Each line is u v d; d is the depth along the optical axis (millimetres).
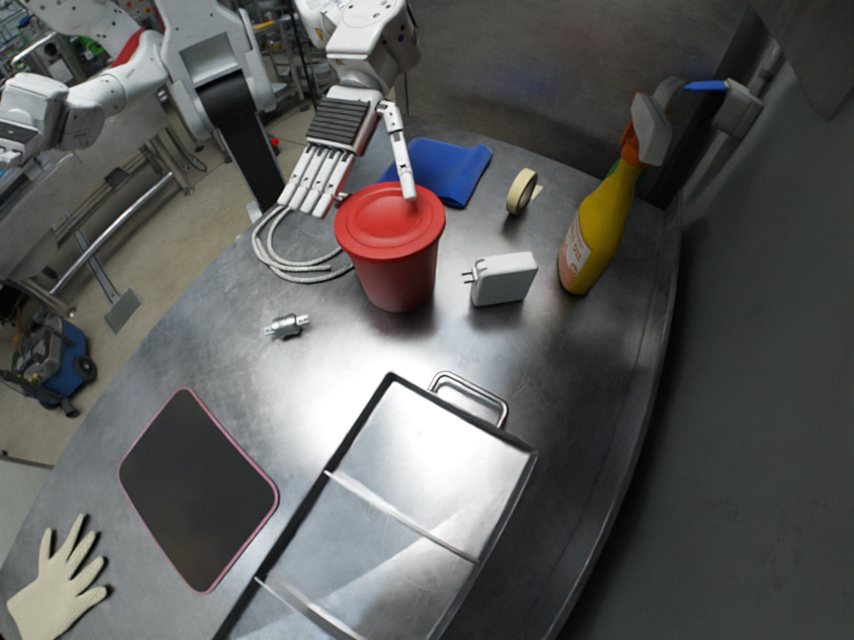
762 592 95
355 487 322
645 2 338
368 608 257
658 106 240
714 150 468
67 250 1865
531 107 638
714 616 114
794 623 65
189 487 312
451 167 586
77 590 212
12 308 1459
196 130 558
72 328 1251
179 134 2649
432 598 264
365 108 317
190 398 370
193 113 523
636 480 314
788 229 211
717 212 393
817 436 116
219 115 572
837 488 86
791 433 139
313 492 309
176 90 466
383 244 324
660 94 295
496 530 291
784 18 125
